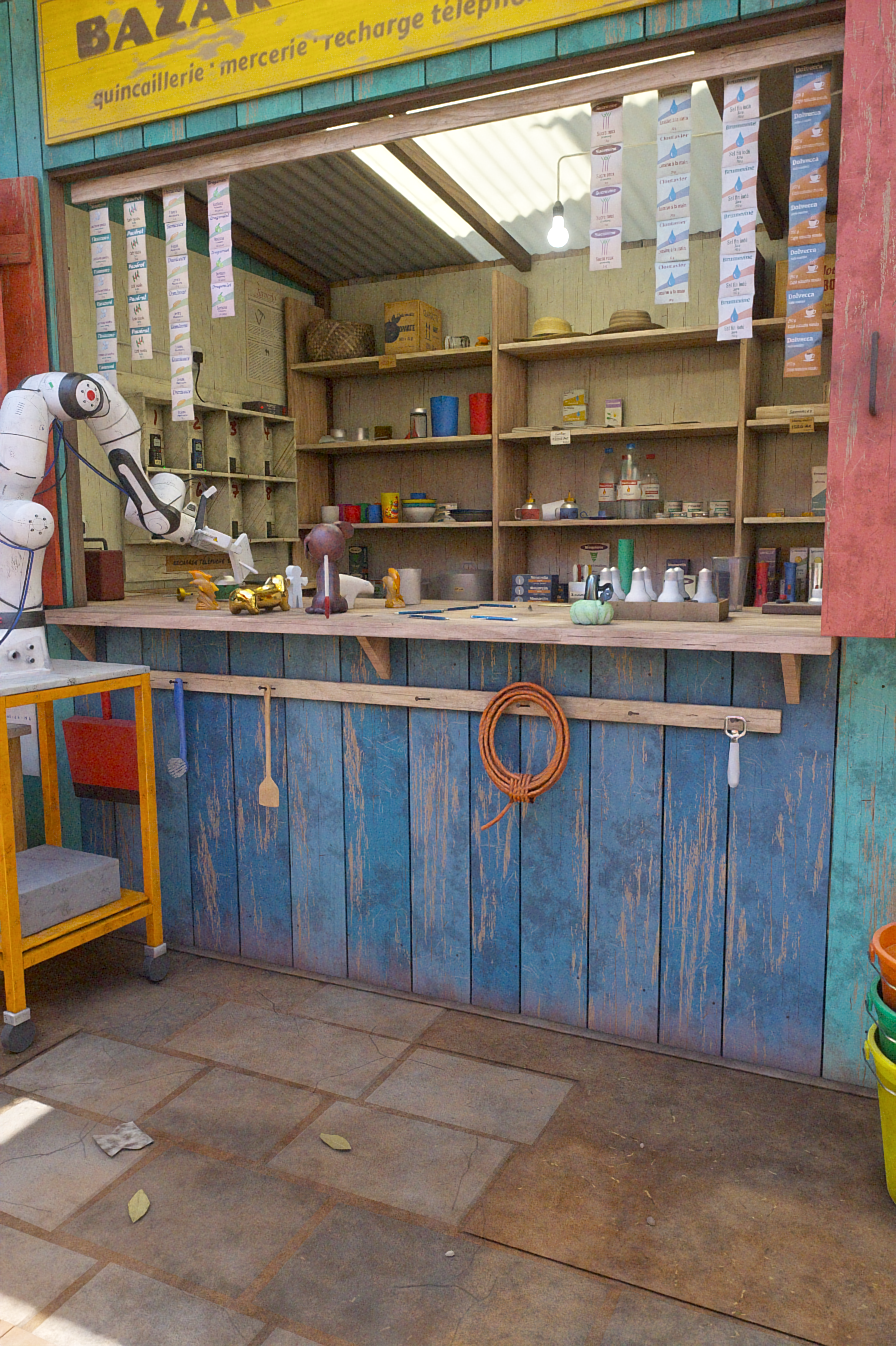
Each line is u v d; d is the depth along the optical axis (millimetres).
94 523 3494
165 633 2629
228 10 2302
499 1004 2340
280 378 4410
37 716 2867
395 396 4559
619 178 2097
